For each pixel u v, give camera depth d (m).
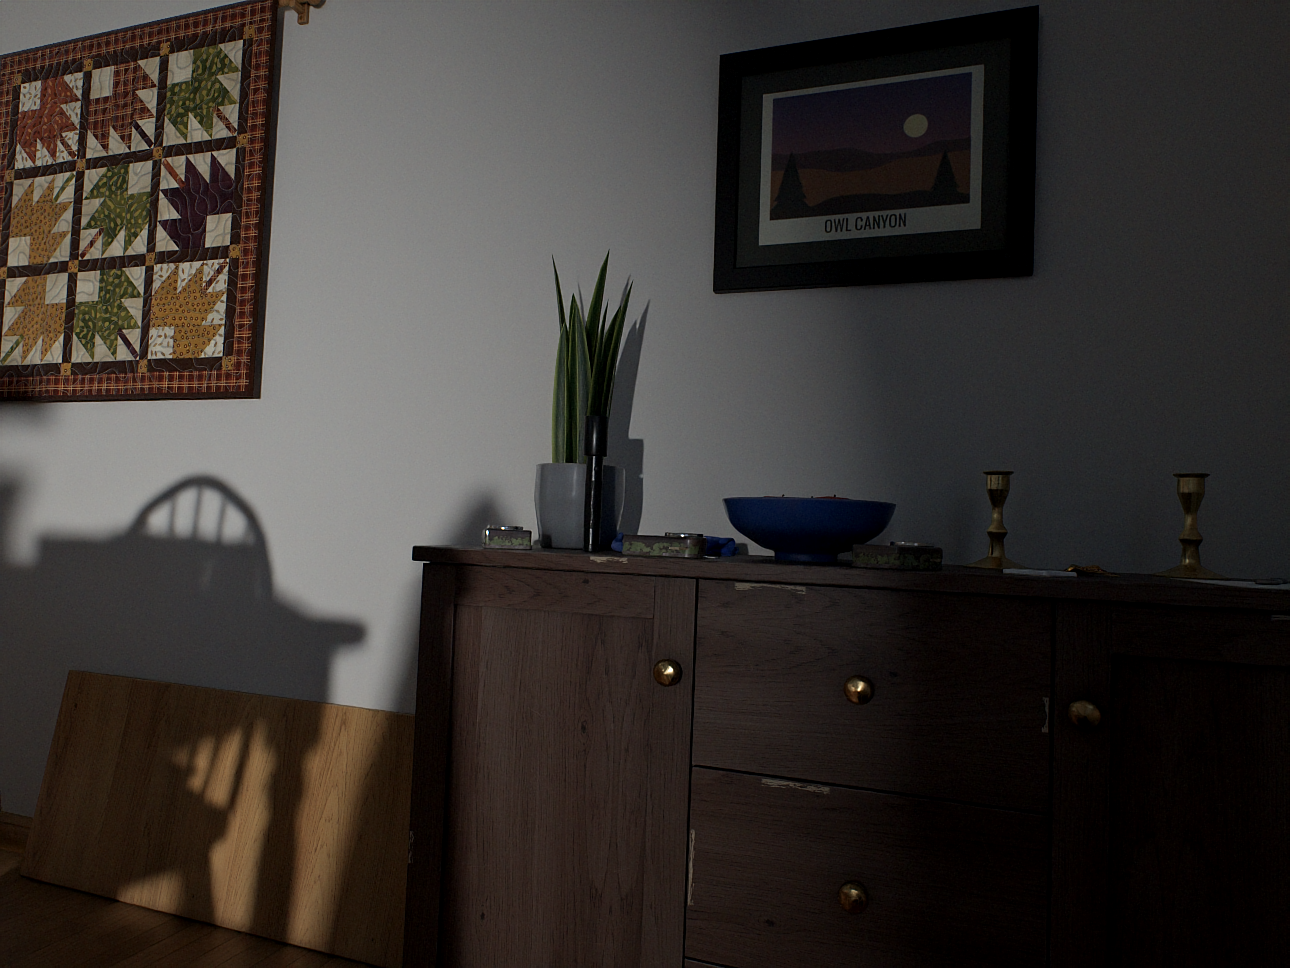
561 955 1.127
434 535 1.730
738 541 1.516
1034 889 0.936
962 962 0.956
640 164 1.623
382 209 1.821
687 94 1.599
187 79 1.974
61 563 2.084
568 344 1.399
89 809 1.897
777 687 1.043
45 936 1.662
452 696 1.205
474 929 1.172
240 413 1.920
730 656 1.065
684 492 1.555
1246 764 0.883
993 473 1.221
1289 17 1.278
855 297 1.471
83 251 2.059
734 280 1.521
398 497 1.764
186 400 1.977
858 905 0.966
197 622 1.927
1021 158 1.366
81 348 2.042
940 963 0.963
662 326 1.589
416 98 1.808
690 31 1.604
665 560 1.089
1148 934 0.904
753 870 1.040
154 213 1.984
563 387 1.395
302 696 1.817
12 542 2.147
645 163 1.620
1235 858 0.882
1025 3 1.406
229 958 1.607
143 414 2.020
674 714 1.085
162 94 1.998
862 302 1.467
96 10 2.156
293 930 1.663
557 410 1.396
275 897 1.693
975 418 1.394
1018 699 0.952
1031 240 1.358
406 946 1.197
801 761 1.028
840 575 1.014
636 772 1.106
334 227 1.861
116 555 2.023
